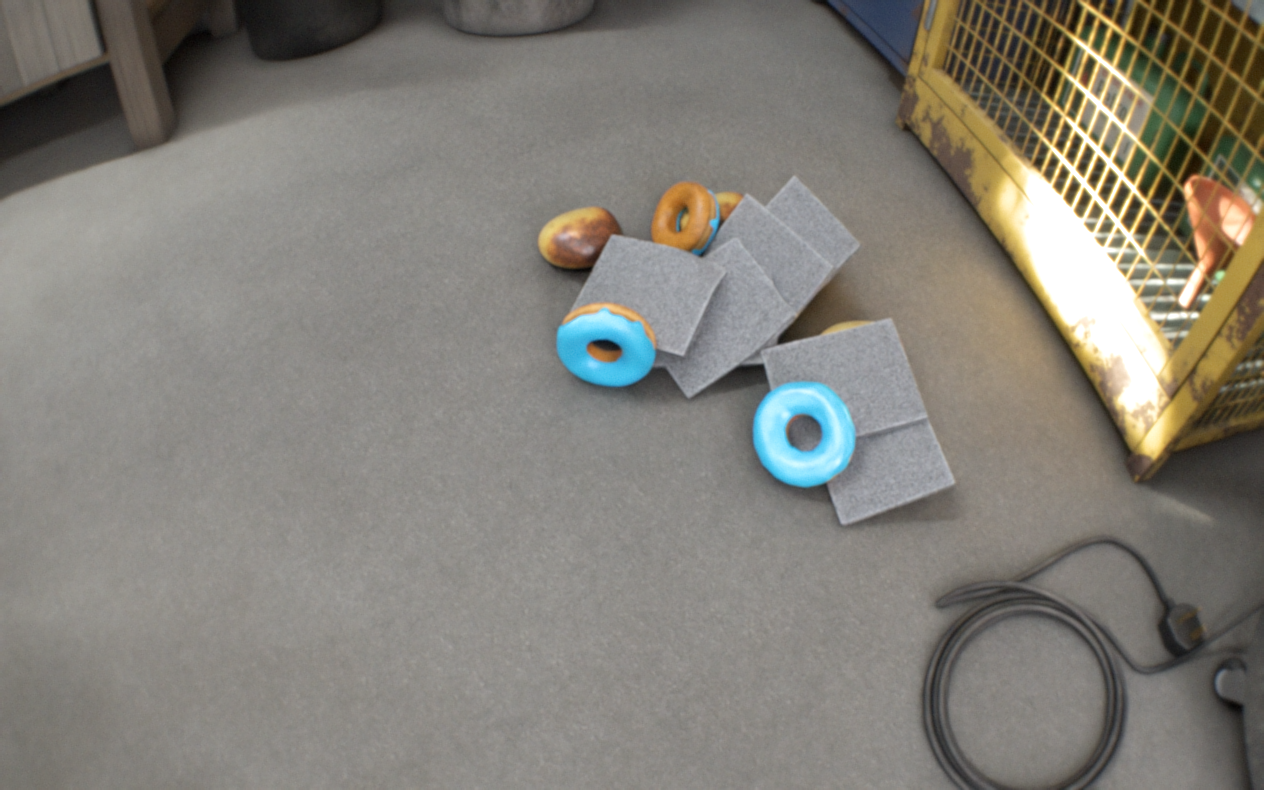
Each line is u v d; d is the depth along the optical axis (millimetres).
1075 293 799
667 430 735
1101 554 665
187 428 698
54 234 910
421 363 771
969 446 744
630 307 773
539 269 870
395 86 1161
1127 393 725
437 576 623
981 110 946
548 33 1309
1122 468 736
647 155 1036
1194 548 669
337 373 756
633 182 991
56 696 491
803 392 685
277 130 1073
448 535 649
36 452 656
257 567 610
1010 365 823
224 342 776
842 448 665
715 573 642
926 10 989
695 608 621
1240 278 528
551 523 664
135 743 484
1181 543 673
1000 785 514
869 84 1258
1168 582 643
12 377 722
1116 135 930
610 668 583
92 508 623
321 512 652
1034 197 847
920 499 700
